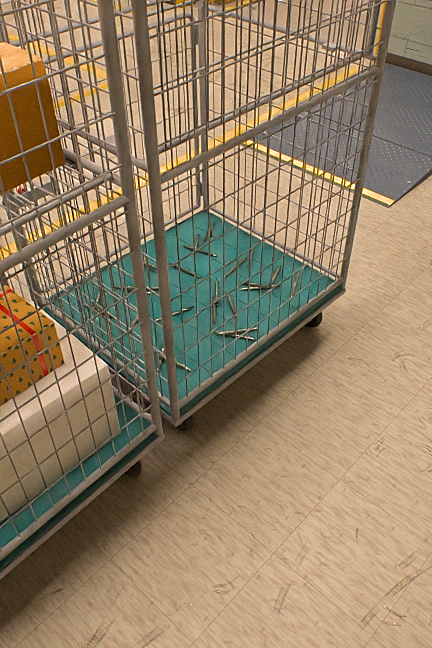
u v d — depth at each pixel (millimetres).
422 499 1736
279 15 4776
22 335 1361
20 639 1476
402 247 2593
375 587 1558
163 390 1788
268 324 1865
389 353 2148
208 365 1856
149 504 1733
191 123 3448
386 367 2101
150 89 1075
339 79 3871
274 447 1868
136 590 1558
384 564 1601
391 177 2959
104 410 1569
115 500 1743
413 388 2032
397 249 2583
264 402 1995
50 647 1462
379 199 2852
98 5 933
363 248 2590
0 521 1484
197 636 1477
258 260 2227
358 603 1529
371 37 1560
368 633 1478
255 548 1636
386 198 2853
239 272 2178
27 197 1692
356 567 1596
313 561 1608
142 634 1481
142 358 1882
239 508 1721
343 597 1540
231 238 2329
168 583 1570
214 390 1802
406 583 1564
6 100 1010
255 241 2314
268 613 1514
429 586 1558
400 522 1686
